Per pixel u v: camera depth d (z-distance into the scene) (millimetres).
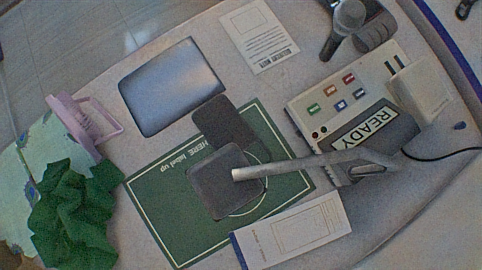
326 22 579
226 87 557
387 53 516
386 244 499
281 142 539
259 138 527
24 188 525
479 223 324
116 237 514
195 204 522
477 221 332
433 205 498
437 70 565
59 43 1420
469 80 526
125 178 532
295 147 539
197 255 508
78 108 459
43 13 1460
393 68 511
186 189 526
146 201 523
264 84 558
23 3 1480
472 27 521
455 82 575
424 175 529
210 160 290
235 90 556
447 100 445
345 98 501
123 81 558
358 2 387
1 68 1407
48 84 1382
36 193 524
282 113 549
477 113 547
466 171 505
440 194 516
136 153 539
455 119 547
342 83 506
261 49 567
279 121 547
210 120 530
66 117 413
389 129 448
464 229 342
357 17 383
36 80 1388
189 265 505
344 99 501
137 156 538
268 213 519
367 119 479
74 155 537
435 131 543
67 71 1392
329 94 498
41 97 1372
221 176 287
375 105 496
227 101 535
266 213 519
